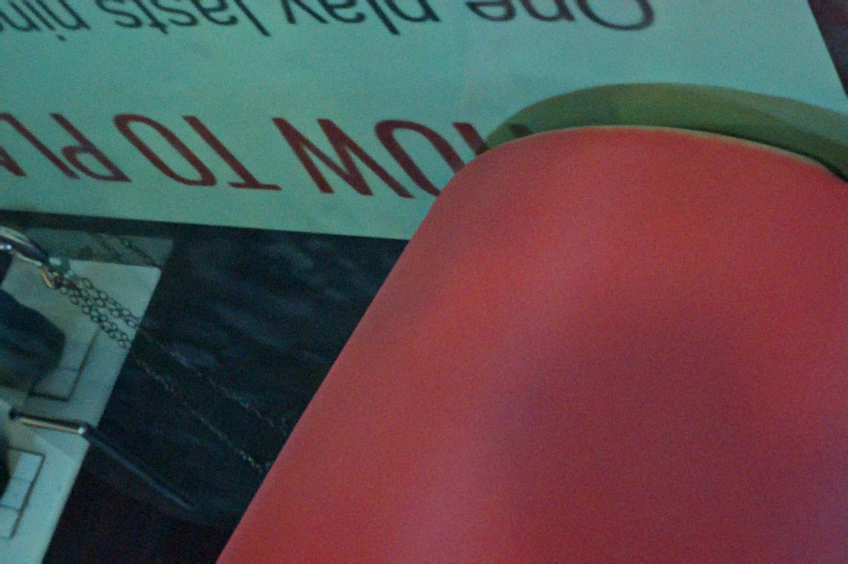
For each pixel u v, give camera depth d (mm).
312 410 170
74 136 235
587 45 168
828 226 155
